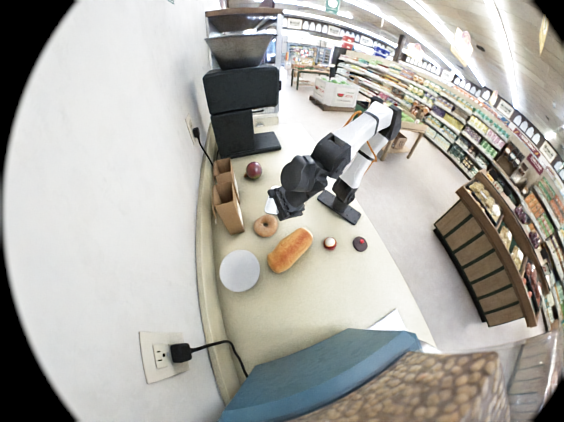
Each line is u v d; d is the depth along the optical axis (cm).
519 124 318.2
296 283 46.9
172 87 31.6
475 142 258.3
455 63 458.0
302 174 29.9
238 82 50.8
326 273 49.8
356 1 277.9
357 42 862.6
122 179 14.7
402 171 253.4
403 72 386.3
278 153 84.9
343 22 608.1
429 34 314.9
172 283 23.5
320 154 34.3
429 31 288.8
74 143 5.2
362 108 278.5
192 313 26.6
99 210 9.8
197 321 27.2
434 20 191.5
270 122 150.2
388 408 6.4
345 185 54.0
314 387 12.9
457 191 129.3
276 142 86.3
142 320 12.4
